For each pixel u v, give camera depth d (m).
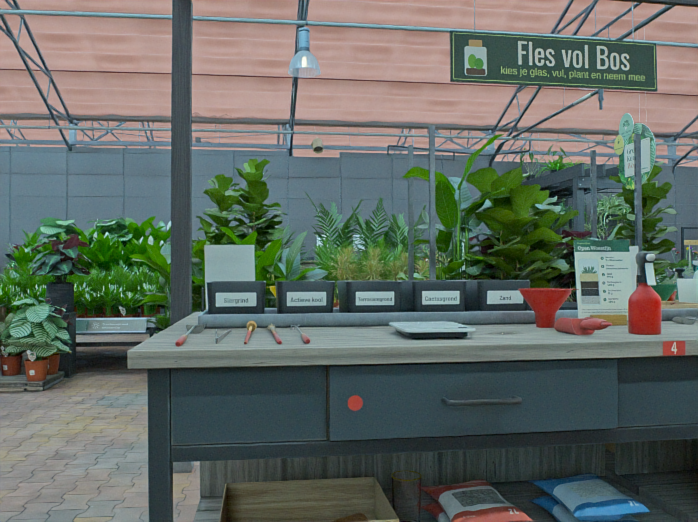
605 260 1.621
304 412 1.170
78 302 7.003
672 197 12.836
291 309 1.601
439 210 3.819
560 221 4.024
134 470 3.336
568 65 3.661
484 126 12.347
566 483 1.464
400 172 12.081
